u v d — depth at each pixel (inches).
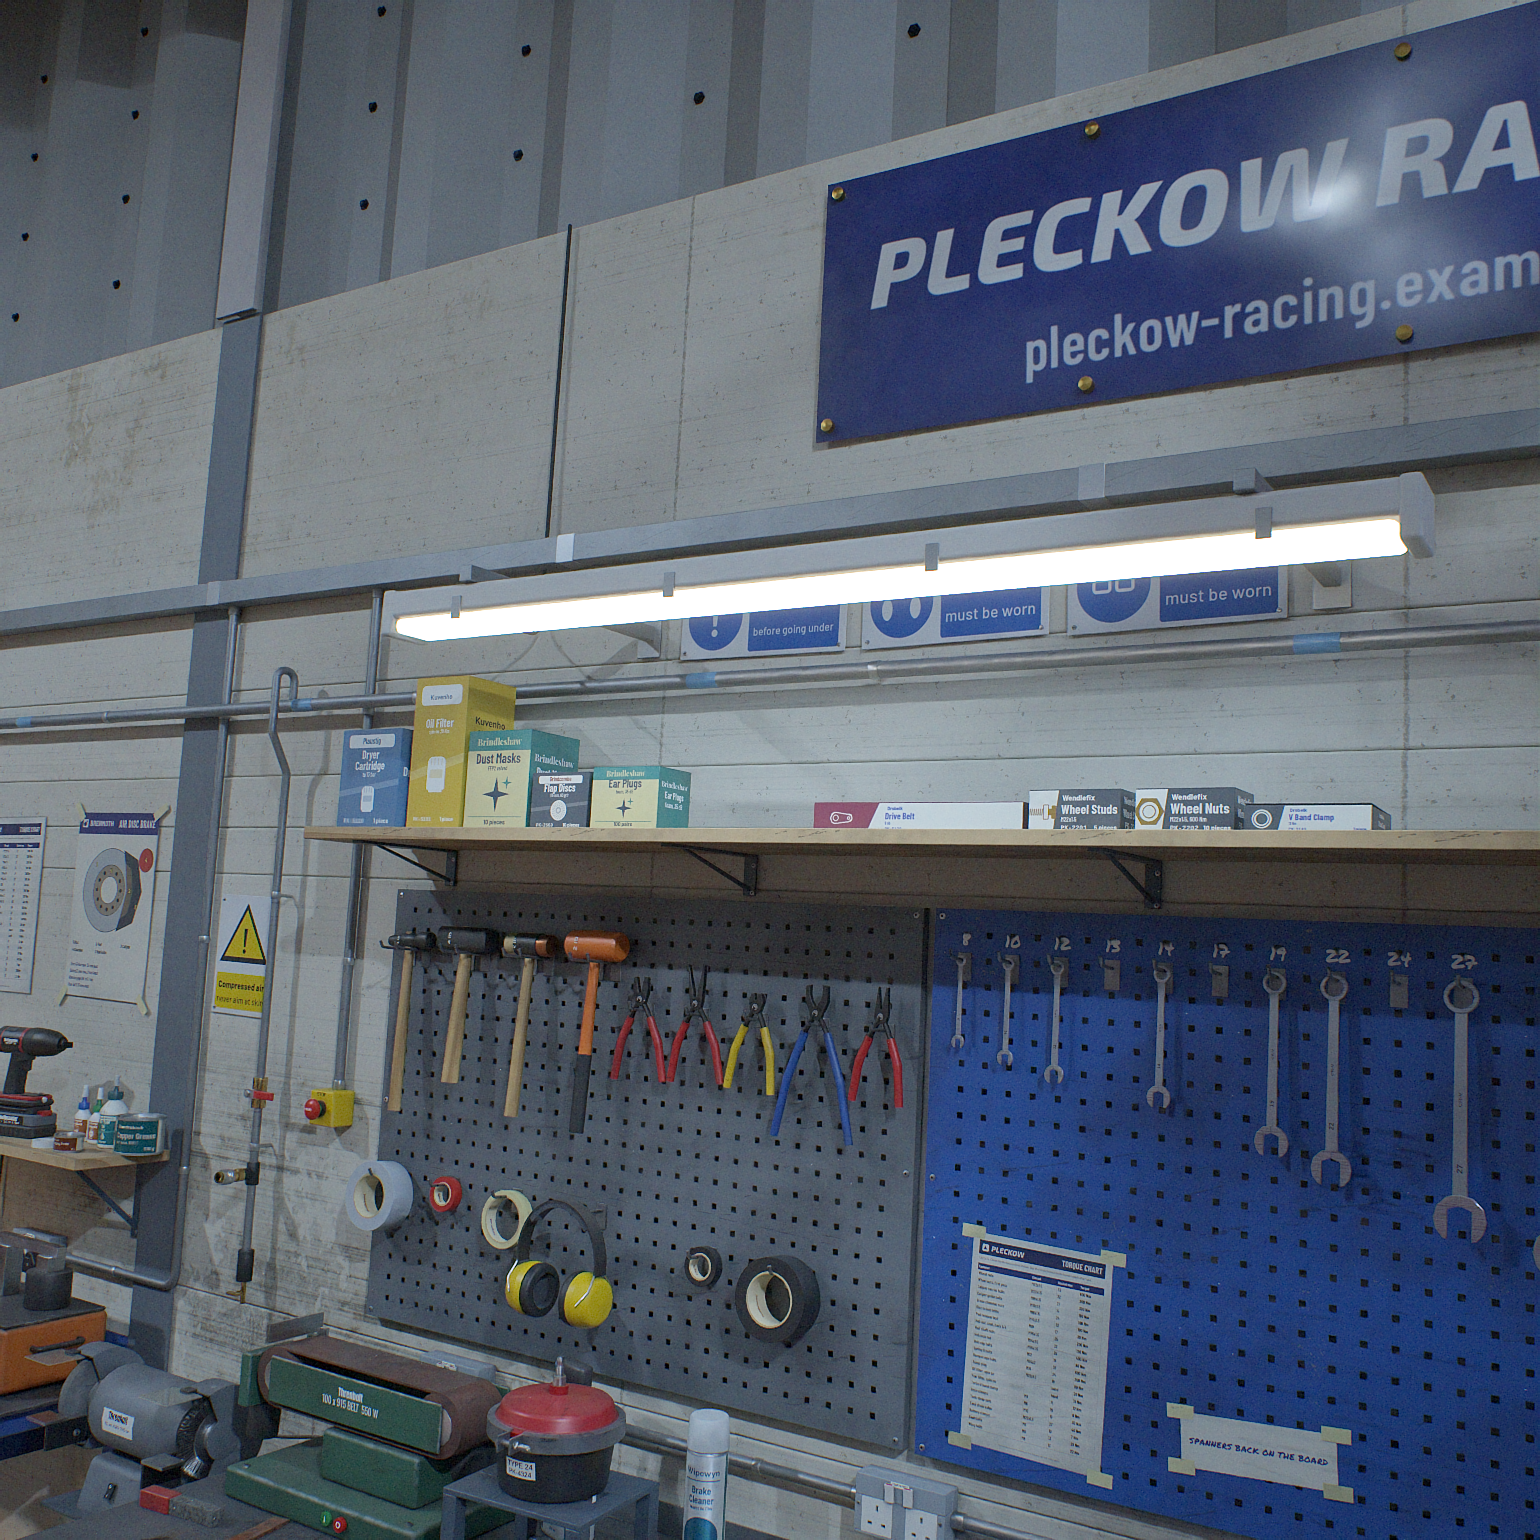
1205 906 80.49
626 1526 94.44
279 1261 115.33
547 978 104.37
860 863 92.15
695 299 104.75
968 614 90.00
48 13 166.62
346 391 123.62
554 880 105.11
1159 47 93.25
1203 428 83.84
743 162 107.41
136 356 140.57
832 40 103.90
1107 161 88.51
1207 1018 78.76
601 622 84.66
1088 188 88.80
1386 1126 73.43
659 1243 95.55
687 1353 93.43
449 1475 92.68
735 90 110.22
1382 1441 71.78
